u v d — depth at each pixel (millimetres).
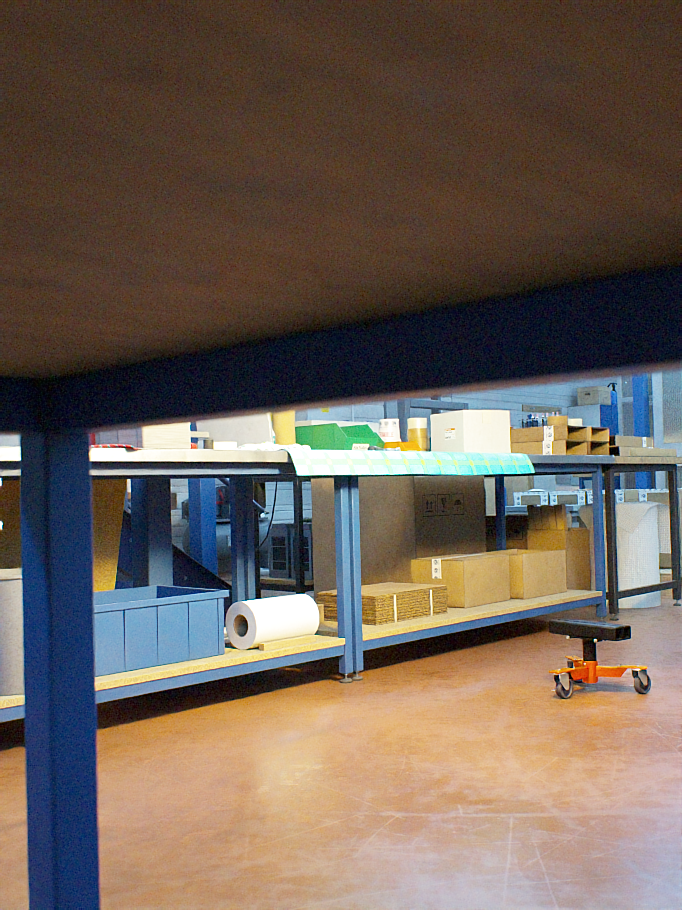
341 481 3790
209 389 604
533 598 4930
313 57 202
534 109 233
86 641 743
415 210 315
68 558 734
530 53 203
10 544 3633
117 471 3074
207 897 1794
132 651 3183
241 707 3392
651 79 217
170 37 191
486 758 2669
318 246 359
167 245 351
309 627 3695
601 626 3402
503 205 312
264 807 2303
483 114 235
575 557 6007
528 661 4133
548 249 372
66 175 272
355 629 3816
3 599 2809
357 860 1956
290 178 280
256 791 2429
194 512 5999
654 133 251
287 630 3613
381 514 5455
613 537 5309
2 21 183
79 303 451
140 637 3207
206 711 3343
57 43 192
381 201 305
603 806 2242
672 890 1766
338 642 3743
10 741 2993
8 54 197
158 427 3132
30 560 738
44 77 208
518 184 291
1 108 224
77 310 468
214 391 600
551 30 193
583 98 227
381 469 3818
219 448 3877
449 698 3447
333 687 3697
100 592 3552
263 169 271
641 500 6703
